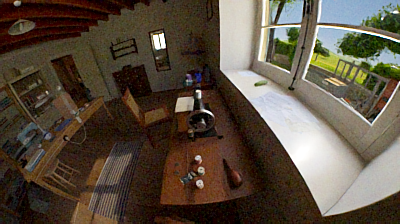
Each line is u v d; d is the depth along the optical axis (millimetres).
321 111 374
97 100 1224
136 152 1291
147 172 1059
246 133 611
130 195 799
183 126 680
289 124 368
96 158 1130
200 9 1825
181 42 2290
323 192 128
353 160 138
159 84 2935
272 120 403
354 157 143
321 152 226
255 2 673
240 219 594
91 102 1185
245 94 612
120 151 1285
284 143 299
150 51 2327
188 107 852
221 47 978
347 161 151
